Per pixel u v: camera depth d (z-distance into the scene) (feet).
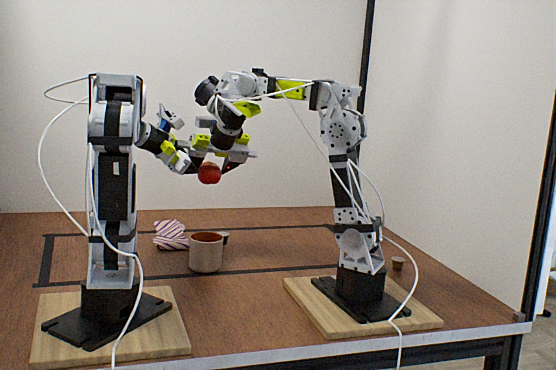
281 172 6.327
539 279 3.948
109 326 3.316
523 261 4.093
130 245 3.390
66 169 5.584
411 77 5.524
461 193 4.770
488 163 4.461
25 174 5.471
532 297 3.972
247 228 5.562
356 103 6.466
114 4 5.443
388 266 4.840
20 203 5.505
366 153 6.367
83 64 5.454
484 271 4.484
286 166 6.333
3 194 5.440
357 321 3.672
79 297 3.727
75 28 5.372
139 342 3.233
